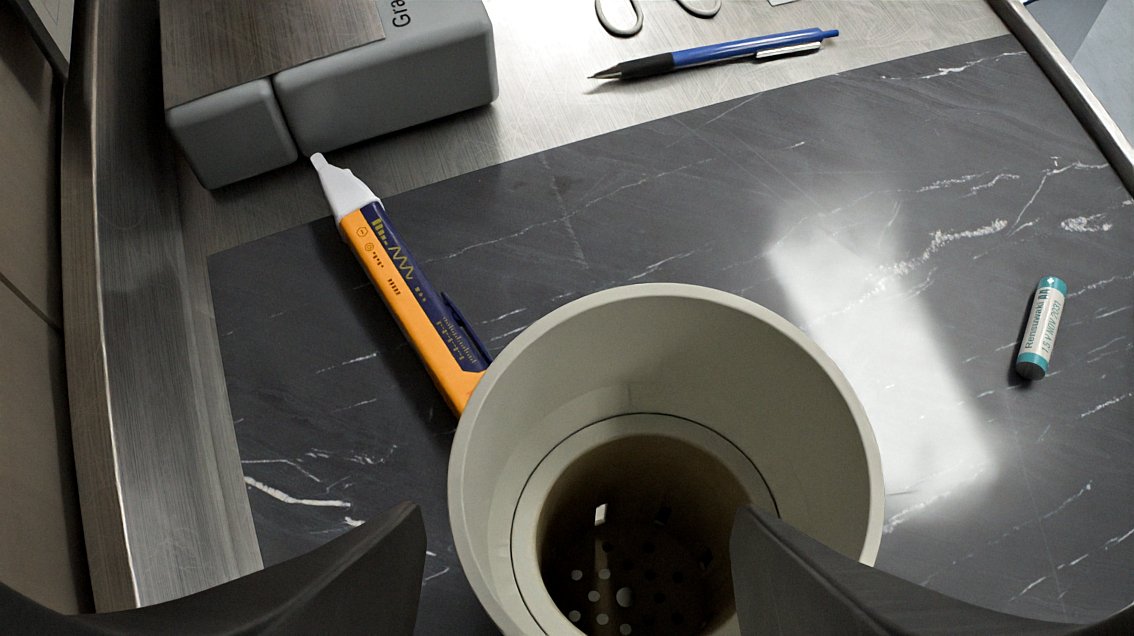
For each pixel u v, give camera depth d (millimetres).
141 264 315
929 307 366
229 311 368
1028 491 326
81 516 228
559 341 173
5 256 241
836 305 367
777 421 192
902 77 429
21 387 230
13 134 267
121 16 365
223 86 353
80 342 254
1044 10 949
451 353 335
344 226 362
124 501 232
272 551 320
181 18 375
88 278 265
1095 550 313
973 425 340
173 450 290
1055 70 428
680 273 375
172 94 352
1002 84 428
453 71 385
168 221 370
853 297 369
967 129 413
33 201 273
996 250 380
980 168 402
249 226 392
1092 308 365
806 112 416
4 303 233
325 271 377
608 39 443
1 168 251
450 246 382
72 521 237
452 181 398
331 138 394
